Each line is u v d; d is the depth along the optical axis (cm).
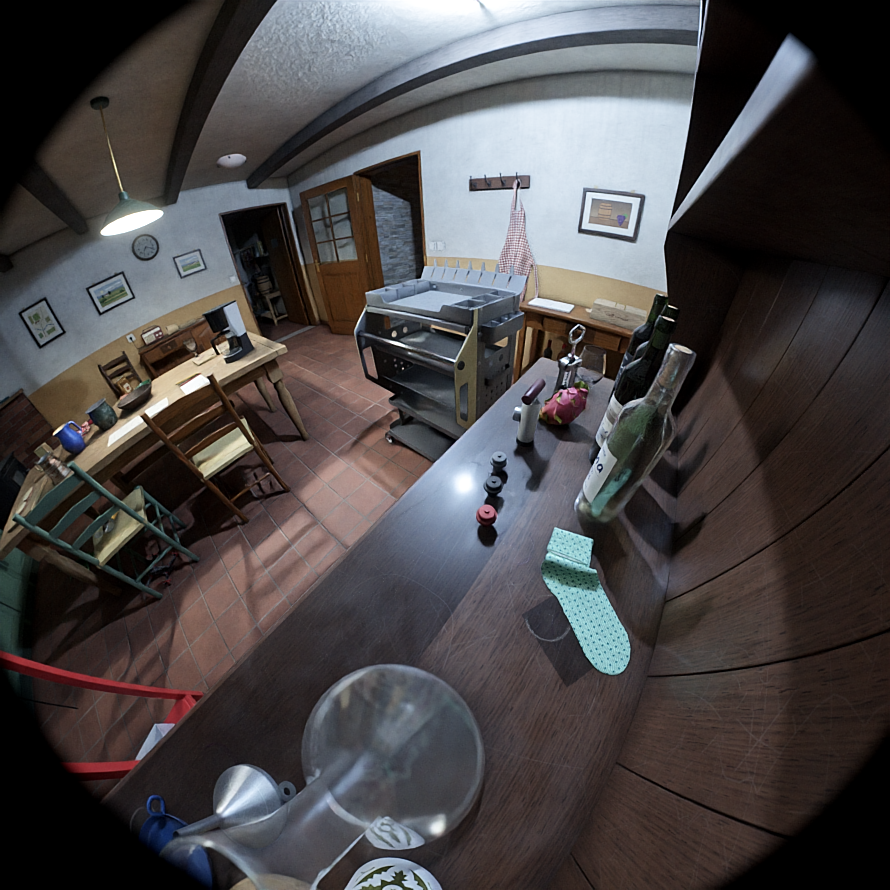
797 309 18.3
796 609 9.9
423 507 42.9
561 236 153.2
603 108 85.3
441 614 30.5
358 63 67.7
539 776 16.2
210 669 70.8
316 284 345.1
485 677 24.8
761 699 8.3
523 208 149.6
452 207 178.6
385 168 190.9
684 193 33.2
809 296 16.0
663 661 21.6
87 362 139.4
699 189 12.1
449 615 30.4
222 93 54.7
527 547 37.5
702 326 46.7
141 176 86.0
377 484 155.9
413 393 164.8
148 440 89.7
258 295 407.6
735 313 37.2
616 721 19.5
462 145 139.7
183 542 115.2
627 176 106.4
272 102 81.0
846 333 10.9
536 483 46.3
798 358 17.8
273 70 54.3
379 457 172.5
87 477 52.9
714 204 12.9
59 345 107.0
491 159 138.9
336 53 56.1
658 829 6.4
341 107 105.6
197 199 169.4
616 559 35.0
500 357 122.7
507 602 31.6
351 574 34.0
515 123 114.2
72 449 64.1
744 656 12.1
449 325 90.9
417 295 123.1
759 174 5.7
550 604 31.1
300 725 18.9
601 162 108.5
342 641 27.2
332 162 196.3
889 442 6.4
